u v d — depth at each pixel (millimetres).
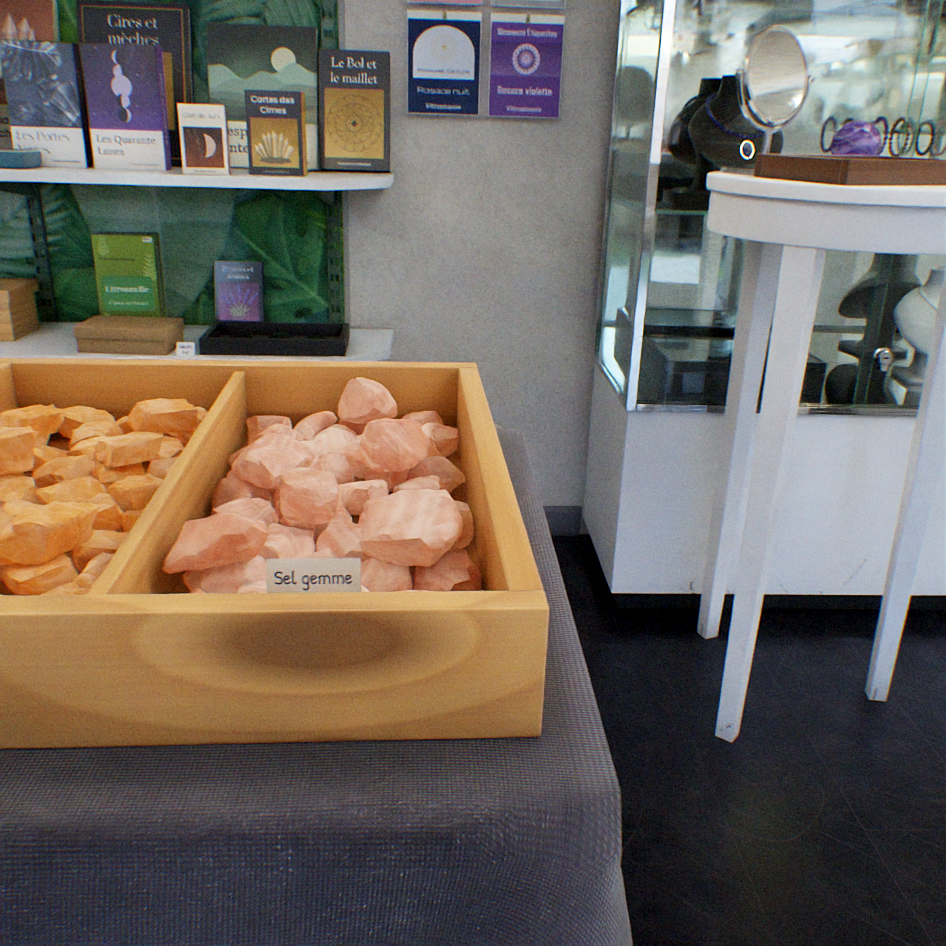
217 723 294
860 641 1692
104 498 417
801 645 1672
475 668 294
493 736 304
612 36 1720
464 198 1816
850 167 1092
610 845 279
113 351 1627
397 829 265
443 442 525
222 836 262
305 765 289
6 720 287
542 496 2058
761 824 1238
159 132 1569
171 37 1661
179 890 265
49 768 284
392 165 1787
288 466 430
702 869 1160
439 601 289
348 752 296
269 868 266
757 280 1432
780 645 1670
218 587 359
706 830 1224
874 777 1336
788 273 1156
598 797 280
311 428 540
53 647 279
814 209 1114
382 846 265
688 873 1153
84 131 1587
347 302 1880
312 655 287
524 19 1694
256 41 1676
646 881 1139
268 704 293
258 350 1646
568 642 363
